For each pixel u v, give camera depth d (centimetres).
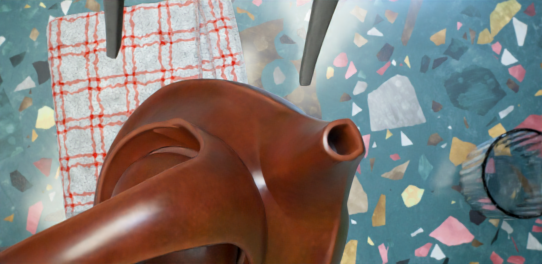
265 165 33.2
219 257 33.6
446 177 76.1
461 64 77.0
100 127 74.9
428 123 76.5
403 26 77.3
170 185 29.4
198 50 75.5
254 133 34.4
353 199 75.9
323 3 28.8
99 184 37.5
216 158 31.7
